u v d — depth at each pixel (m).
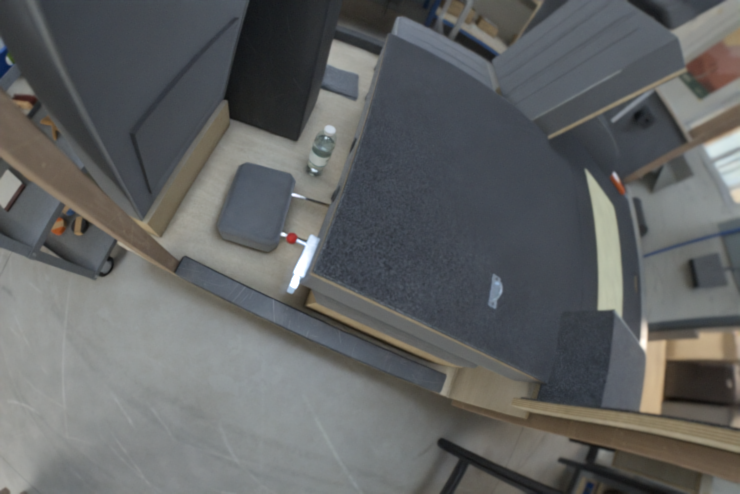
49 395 0.966
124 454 0.886
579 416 0.137
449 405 0.850
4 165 0.751
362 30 1.546
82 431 0.917
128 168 0.437
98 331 1.045
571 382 0.223
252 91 0.746
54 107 0.244
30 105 1.455
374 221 0.390
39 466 0.853
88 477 0.848
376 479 0.790
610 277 0.317
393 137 0.434
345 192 0.406
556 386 0.258
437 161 0.416
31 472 0.839
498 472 0.416
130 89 0.300
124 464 0.872
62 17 0.138
